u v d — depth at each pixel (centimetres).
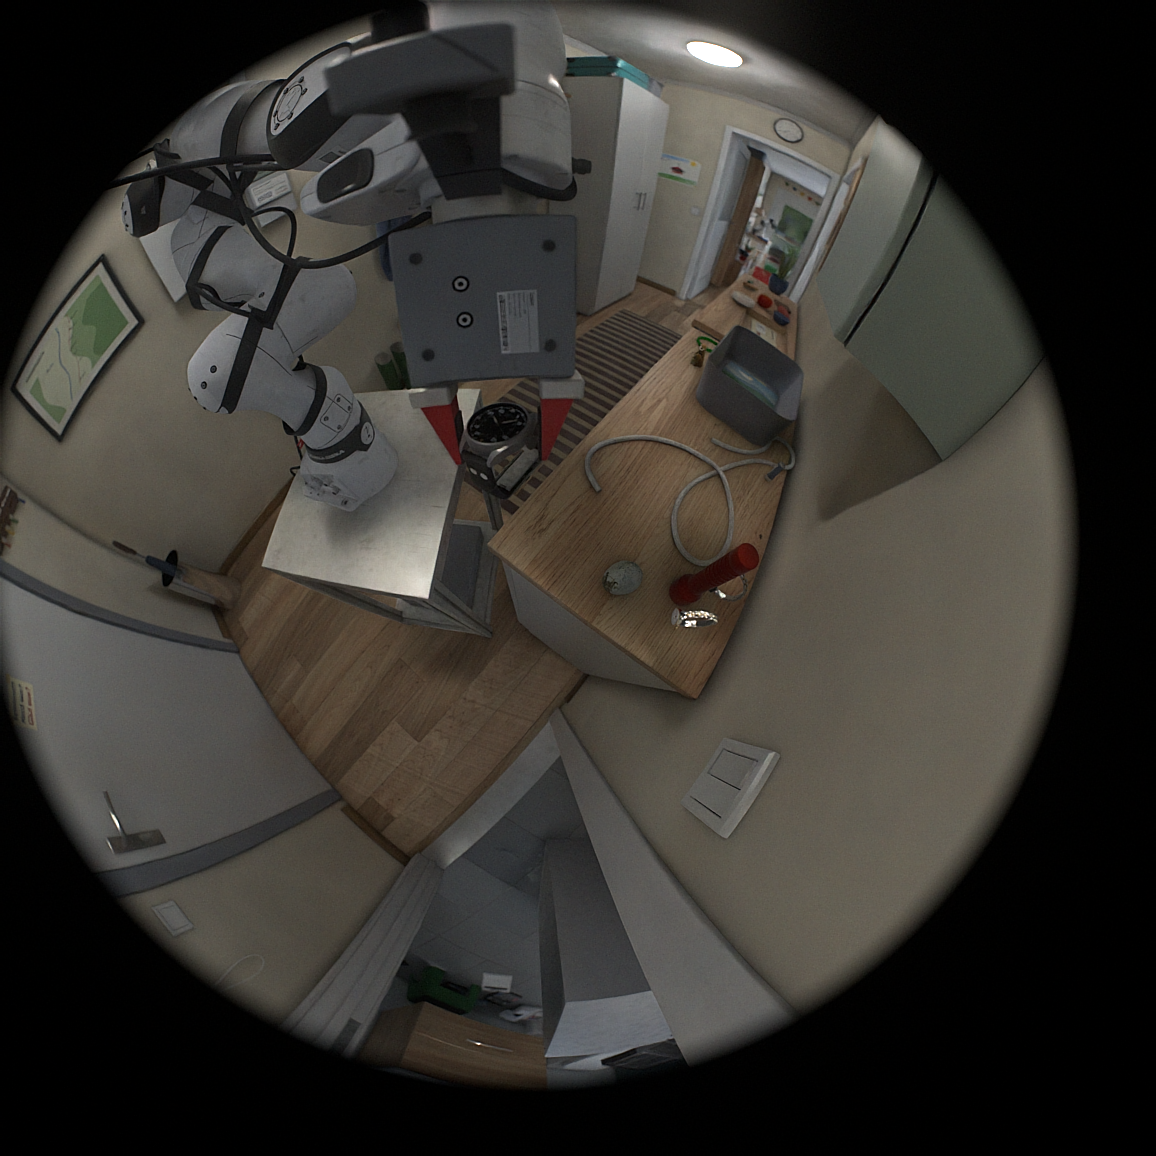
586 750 56.2
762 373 55.8
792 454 47.9
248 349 20.2
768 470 46.6
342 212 7.5
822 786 9.9
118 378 31.7
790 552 34.7
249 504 129.1
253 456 117.3
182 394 65.2
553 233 9.1
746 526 42.2
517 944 61.5
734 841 12.6
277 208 13.7
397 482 53.7
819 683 17.0
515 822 93.6
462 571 108.8
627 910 12.3
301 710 107.5
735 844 12.3
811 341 64.0
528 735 109.0
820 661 18.5
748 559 24.0
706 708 31.6
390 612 104.2
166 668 59.0
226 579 118.3
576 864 70.2
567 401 16.7
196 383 17.6
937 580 8.6
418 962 48.8
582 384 15.7
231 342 18.4
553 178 7.9
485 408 19.2
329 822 73.6
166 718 44.3
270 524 143.8
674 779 26.0
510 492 22.7
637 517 42.5
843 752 10.3
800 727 15.9
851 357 32.9
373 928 33.6
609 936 32.5
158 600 75.2
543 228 8.9
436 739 107.4
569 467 45.6
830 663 17.1
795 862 6.9
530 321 12.2
